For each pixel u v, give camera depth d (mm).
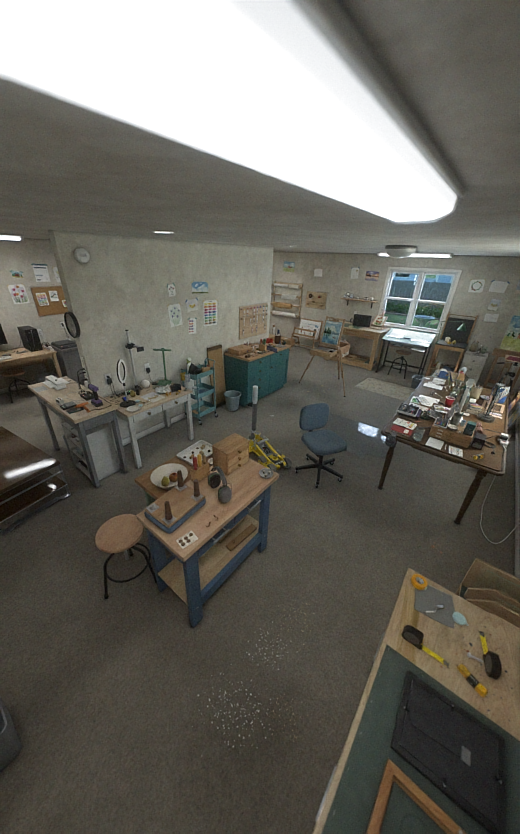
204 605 2150
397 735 949
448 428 2810
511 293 5388
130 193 906
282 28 190
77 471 3413
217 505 1930
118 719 1611
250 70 197
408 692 1045
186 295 3940
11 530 2663
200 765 1475
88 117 402
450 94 317
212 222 1616
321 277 7476
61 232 2677
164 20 154
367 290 6902
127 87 200
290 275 7986
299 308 8099
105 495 3091
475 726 974
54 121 418
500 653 1174
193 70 185
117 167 634
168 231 2350
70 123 423
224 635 1984
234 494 2024
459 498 3217
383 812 820
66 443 3504
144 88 201
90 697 1687
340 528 2806
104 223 1889
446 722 980
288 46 198
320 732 1591
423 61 267
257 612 2119
